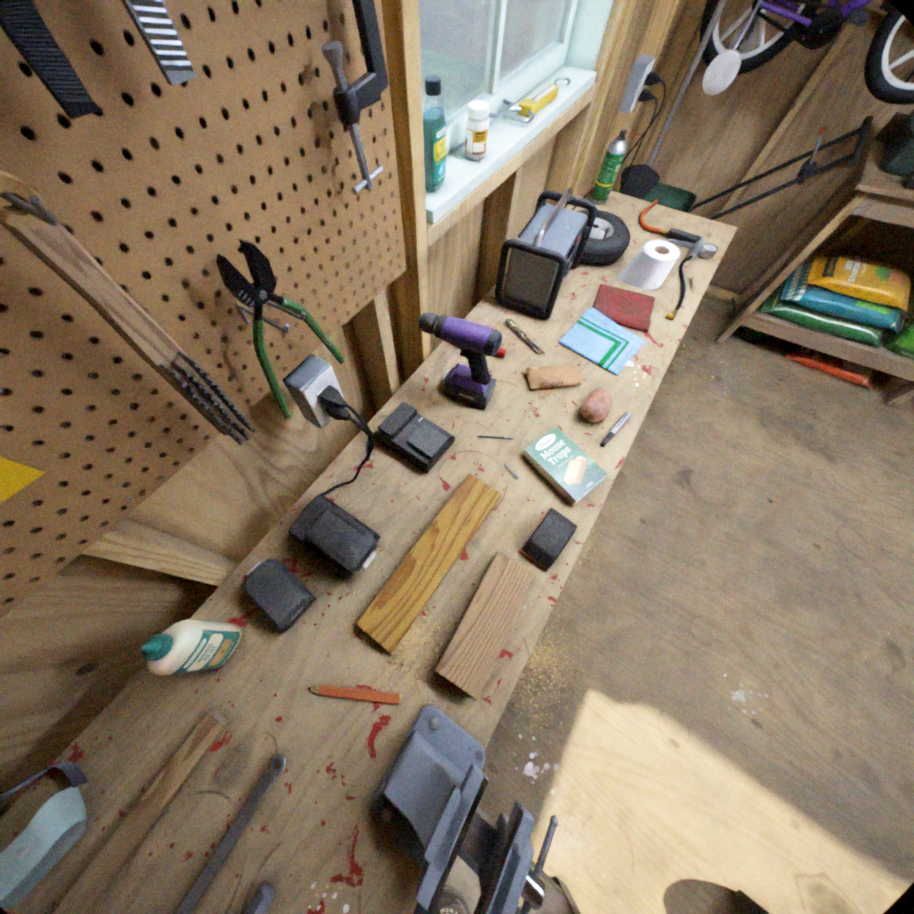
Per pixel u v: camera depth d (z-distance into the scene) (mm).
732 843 1224
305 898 536
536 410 950
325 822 570
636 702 1393
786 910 1159
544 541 748
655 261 1108
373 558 706
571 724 1358
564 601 1565
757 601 1572
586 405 902
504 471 865
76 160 284
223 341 457
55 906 534
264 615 709
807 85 1718
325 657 676
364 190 519
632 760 1312
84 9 257
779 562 1653
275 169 403
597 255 1193
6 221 224
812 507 1782
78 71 267
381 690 651
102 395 370
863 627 1534
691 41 1796
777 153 1958
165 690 651
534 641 691
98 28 265
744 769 1310
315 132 421
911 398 2100
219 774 597
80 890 529
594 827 1230
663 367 1026
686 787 1282
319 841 561
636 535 1707
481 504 804
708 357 2252
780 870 1199
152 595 717
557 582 744
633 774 1294
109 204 309
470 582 743
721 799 1271
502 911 445
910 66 1594
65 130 274
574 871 1184
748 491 1820
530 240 1001
